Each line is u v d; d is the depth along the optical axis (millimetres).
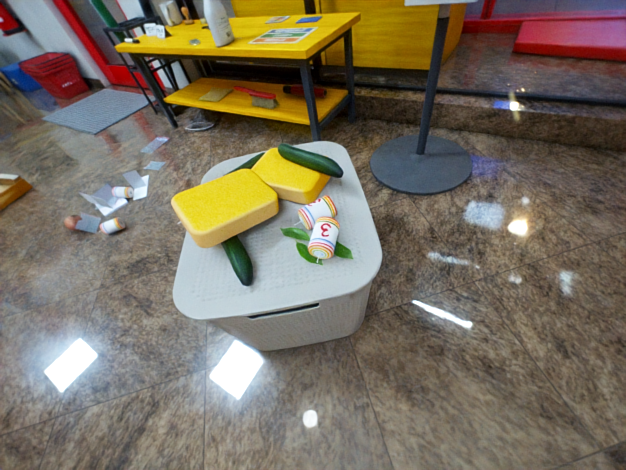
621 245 778
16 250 1148
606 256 763
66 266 1042
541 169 1022
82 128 1912
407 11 1218
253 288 500
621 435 524
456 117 1228
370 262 496
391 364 661
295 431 601
